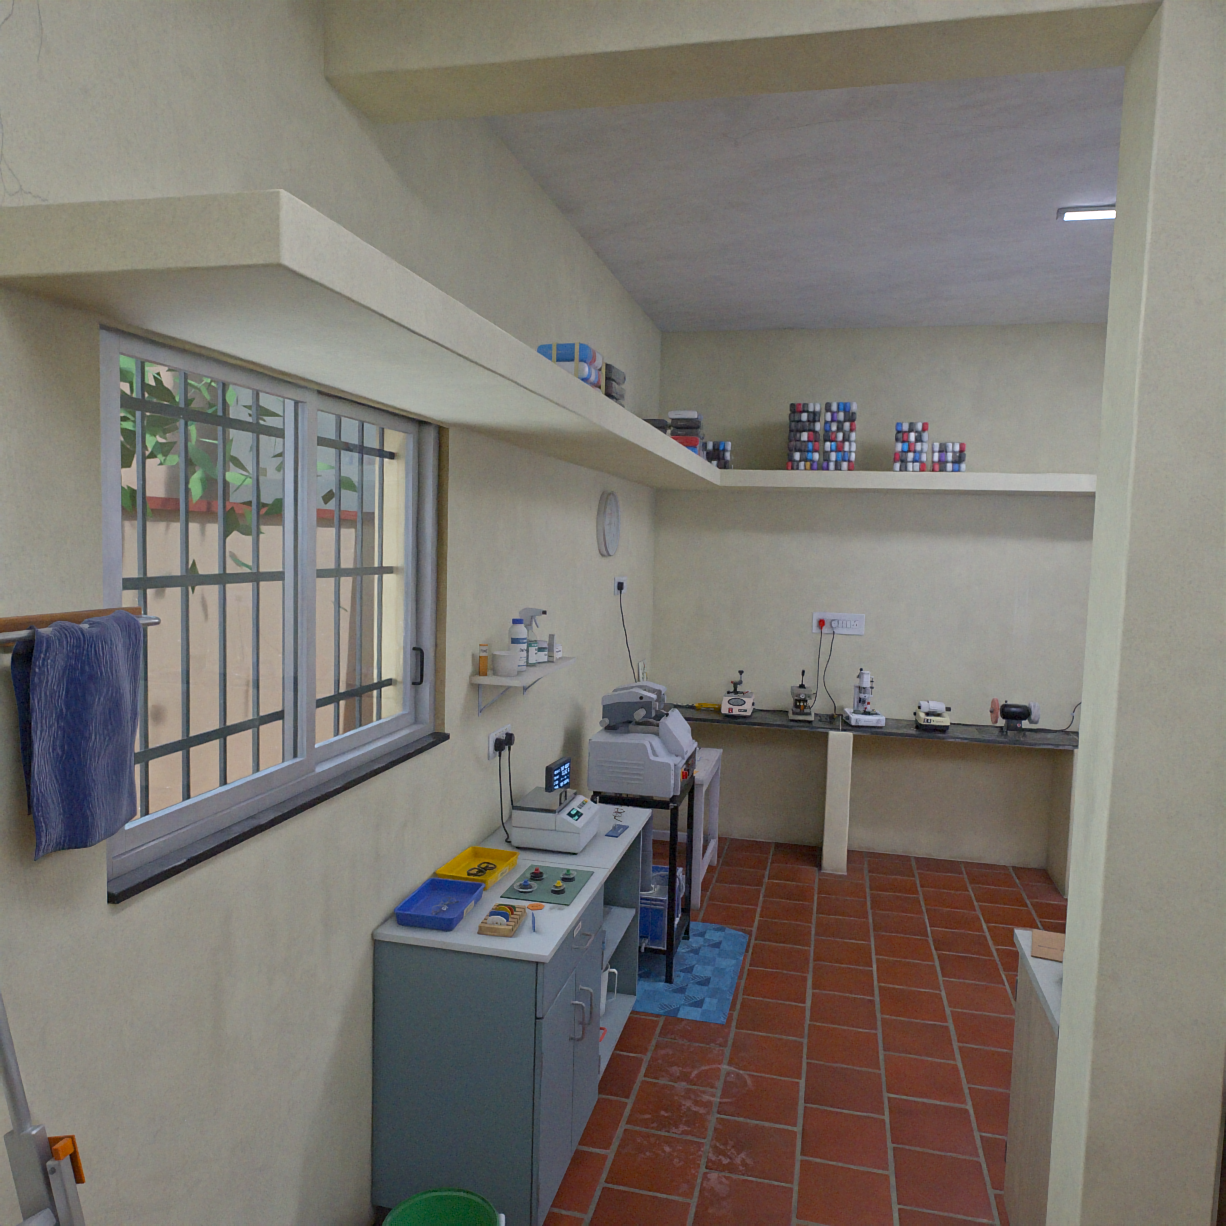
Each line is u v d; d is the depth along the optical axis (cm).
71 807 129.1
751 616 559.8
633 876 348.4
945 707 518.7
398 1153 237.8
